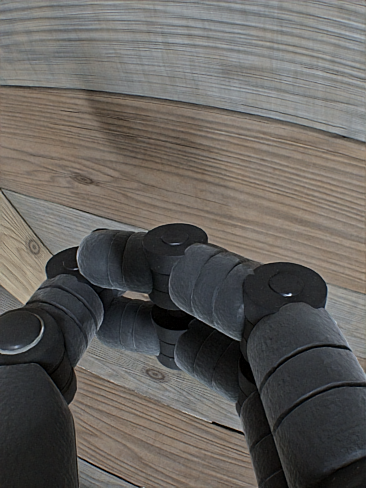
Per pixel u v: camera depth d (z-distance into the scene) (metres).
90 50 0.187
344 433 0.066
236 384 0.126
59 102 0.236
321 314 0.097
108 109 0.226
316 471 0.064
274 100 0.173
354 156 0.180
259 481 0.098
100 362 0.589
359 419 0.068
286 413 0.079
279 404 0.081
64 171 0.314
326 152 0.187
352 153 0.179
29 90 0.237
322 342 0.087
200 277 0.118
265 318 0.100
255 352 0.097
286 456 0.073
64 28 0.178
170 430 0.525
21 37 0.193
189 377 0.559
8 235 0.435
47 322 0.118
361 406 0.071
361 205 0.207
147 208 0.313
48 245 0.504
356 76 0.141
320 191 0.213
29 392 0.095
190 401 0.542
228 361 0.128
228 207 0.266
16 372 0.100
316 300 0.101
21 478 0.073
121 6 0.156
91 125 0.246
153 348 0.148
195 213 0.290
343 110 0.160
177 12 0.149
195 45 0.163
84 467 0.512
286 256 0.289
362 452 0.062
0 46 0.205
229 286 0.112
